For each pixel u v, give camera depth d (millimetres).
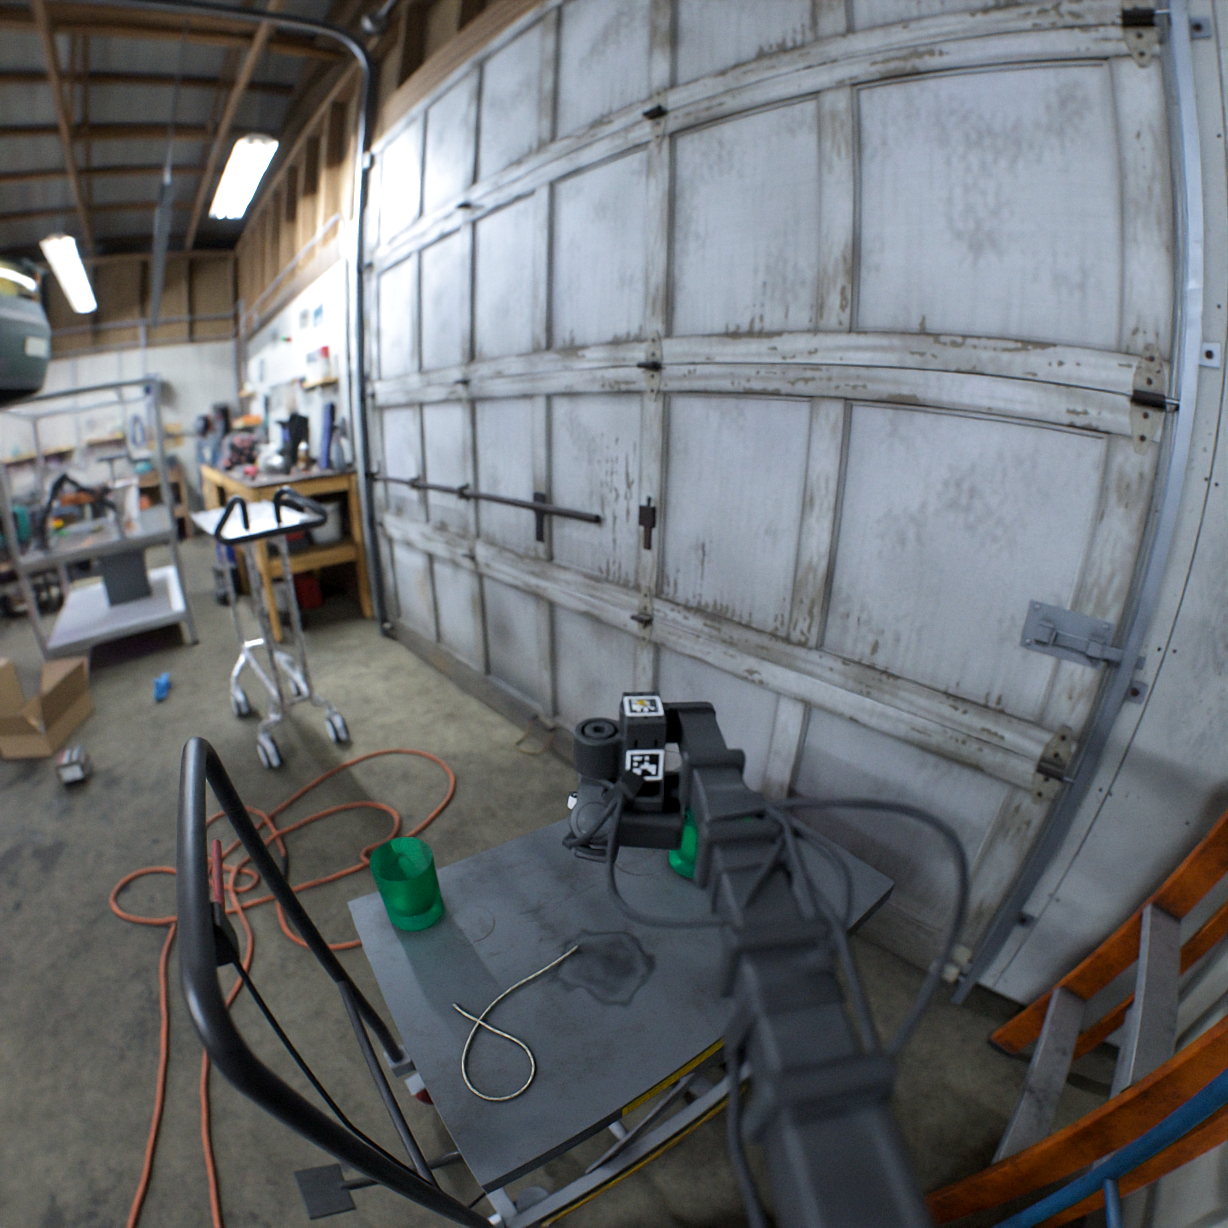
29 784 1525
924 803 1106
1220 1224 242
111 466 2305
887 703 1113
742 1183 168
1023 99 577
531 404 1723
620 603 1638
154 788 1672
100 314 4391
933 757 1072
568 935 687
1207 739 673
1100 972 718
